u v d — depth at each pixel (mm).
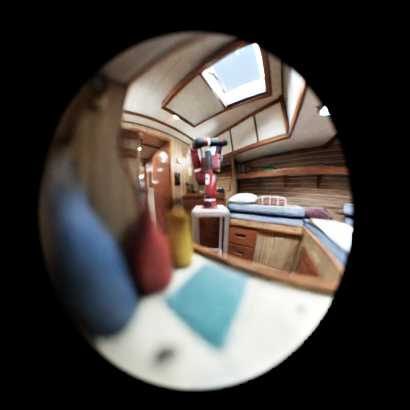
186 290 308
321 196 583
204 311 228
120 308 150
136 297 229
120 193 336
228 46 231
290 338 90
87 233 122
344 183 327
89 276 106
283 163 974
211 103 788
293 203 905
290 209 713
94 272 118
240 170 1520
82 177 211
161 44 119
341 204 375
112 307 134
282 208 772
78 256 93
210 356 114
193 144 938
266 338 120
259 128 866
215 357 111
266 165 1213
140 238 258
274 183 1143
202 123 1238
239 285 304
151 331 165
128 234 373
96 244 138
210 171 1003
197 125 1182
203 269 416
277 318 155
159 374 73
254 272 336
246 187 1596
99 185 266
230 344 134
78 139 171
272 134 763
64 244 73
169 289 319
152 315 212
